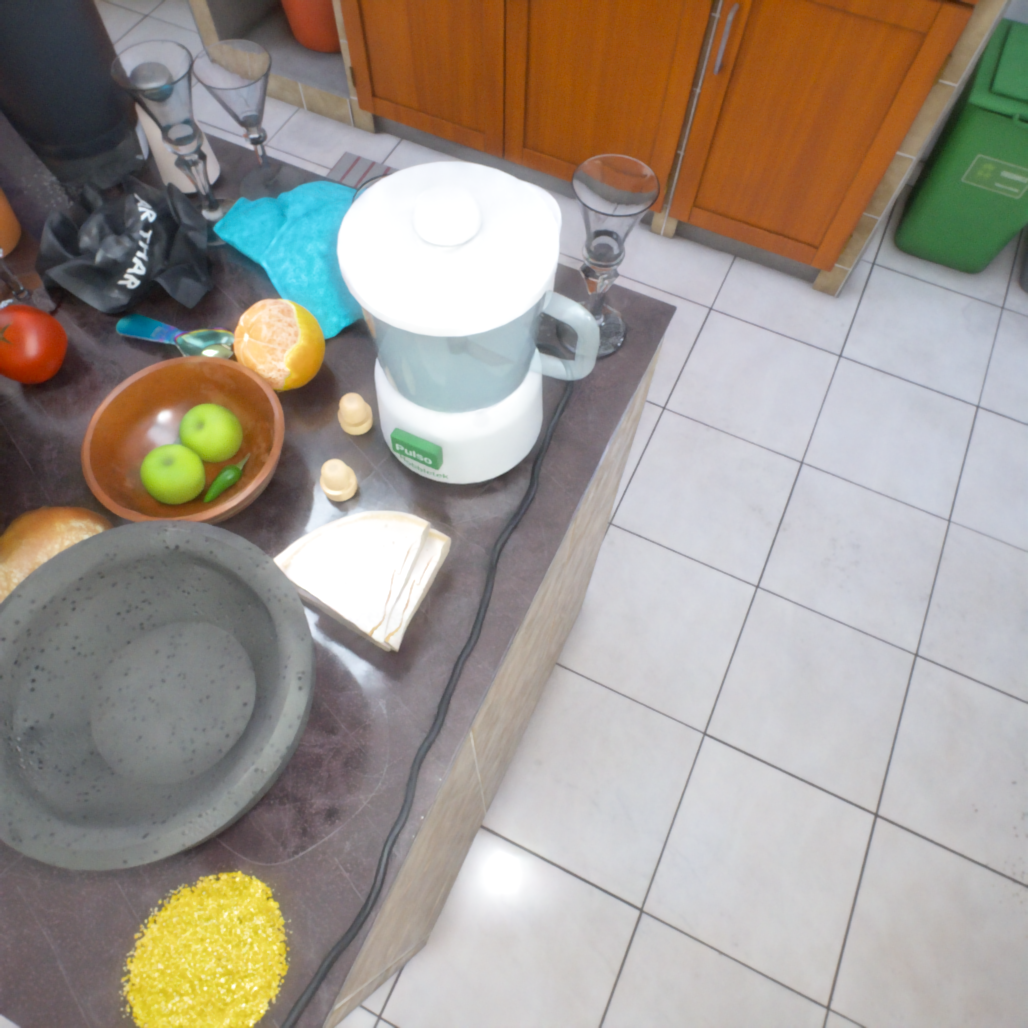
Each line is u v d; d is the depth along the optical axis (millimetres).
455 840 887
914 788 1342
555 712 1391
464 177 484
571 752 1361
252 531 601
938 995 1206
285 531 601
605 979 1209
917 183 1890
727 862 1286
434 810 566
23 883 490
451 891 1261
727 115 1558
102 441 582
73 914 483
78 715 474
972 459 1639
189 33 2241
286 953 475
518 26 1593
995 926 1249
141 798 448
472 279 446
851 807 1327
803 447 1646
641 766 1352
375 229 463
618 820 1312
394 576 511
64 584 461
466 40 1682
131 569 483
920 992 1207
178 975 453
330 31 2020
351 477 608
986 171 1637
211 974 451
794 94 1464
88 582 473
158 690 487
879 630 1468
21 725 446
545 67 1651
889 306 1823
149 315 693
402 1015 1184
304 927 481
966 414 1690
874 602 1493
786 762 1358
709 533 1554
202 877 492
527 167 1947
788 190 1636
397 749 529
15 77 640
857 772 1352
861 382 1724
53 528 536
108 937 477
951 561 1534
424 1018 1183
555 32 1575
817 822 1315
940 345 1773
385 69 1844
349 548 514
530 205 475
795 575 1516
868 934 1242
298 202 679
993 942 1239
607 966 1217
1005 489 1608
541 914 1248
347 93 2012
